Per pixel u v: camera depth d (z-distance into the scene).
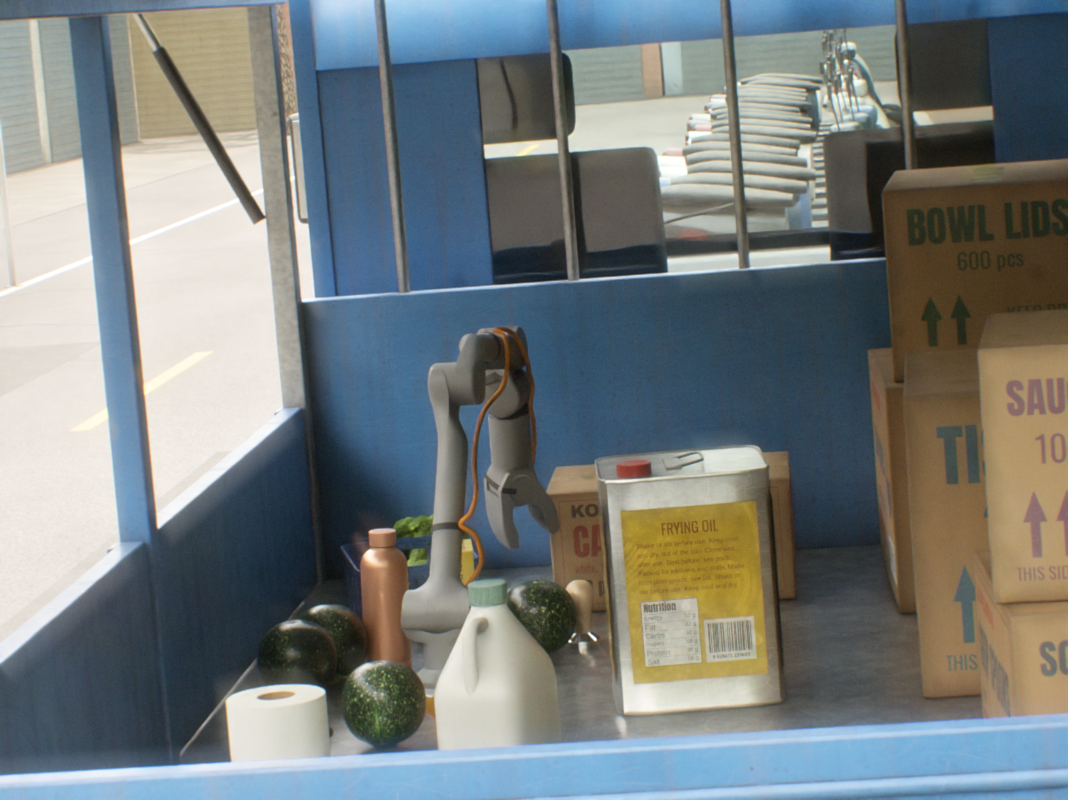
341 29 5.560
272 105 5.426
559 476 5.243
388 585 4.696
